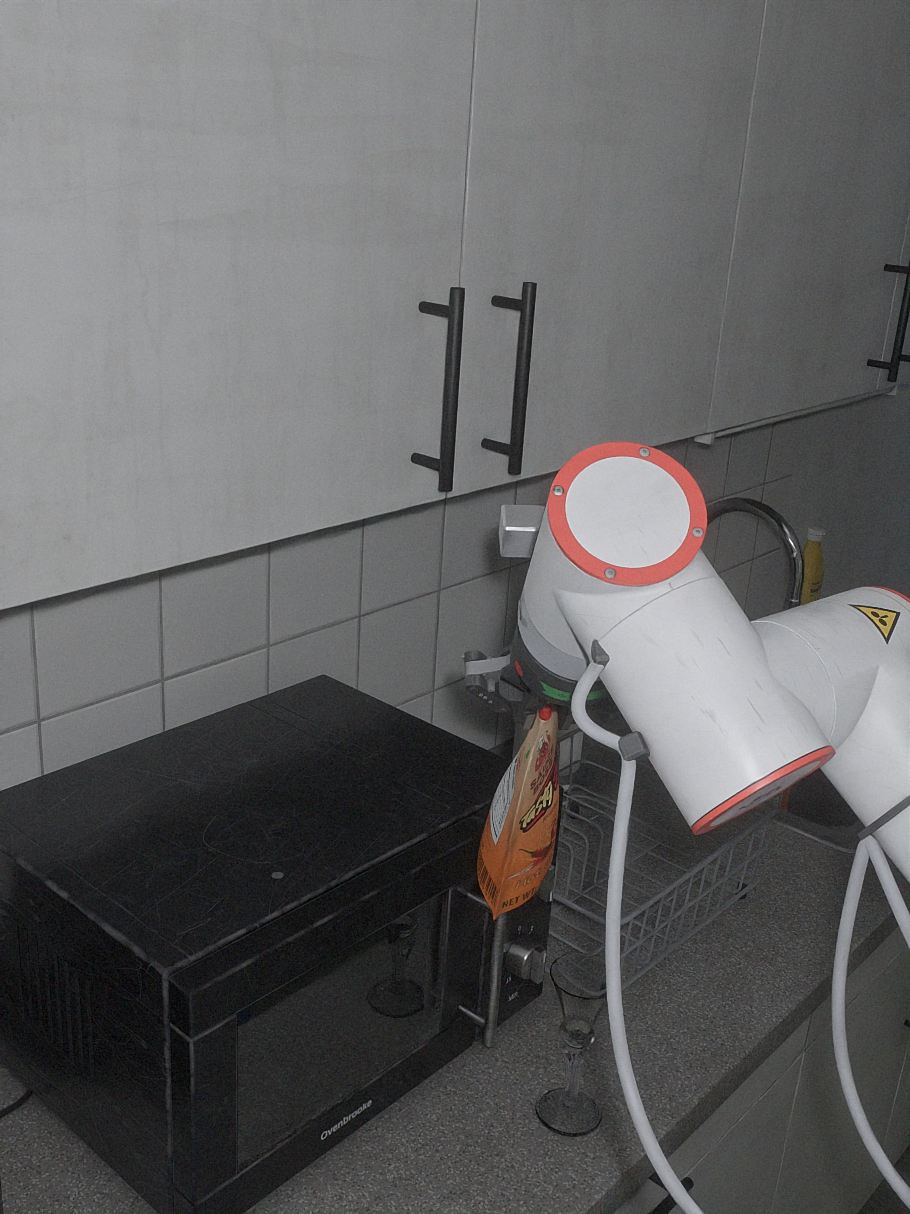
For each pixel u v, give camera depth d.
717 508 1.969
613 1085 1.226
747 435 2.210
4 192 0.731
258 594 1.427
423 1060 1.182
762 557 2.398
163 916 0.993
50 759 1.273
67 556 0.835
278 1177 1.059
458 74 0.979
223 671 1.420
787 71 1.345
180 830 1.114
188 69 0.799
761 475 2.295
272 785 1.199
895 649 0.651
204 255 0.849
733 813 0.610
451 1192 1.090
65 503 0.822
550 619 0.667
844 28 1.410
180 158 0.813
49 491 0.811
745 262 1.393
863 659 0.635
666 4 1.152
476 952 1.198
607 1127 1.174
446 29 0.956
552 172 1.099
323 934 1.010
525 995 1.298
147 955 0.947
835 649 0.627
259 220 0.875
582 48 1.081
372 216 0.954
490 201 1.049
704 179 1.283
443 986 1.172
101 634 1.277
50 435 0.800
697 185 1.277
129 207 0.795
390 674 1.648
